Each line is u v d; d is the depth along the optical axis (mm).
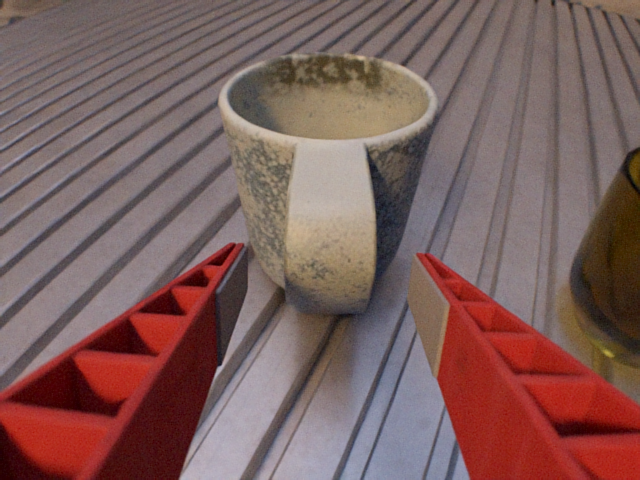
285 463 167
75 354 59
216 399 197
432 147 363
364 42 536
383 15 611
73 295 227
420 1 682
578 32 606
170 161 322
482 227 271
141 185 300
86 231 265
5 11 620
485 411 65
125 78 448
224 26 575
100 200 287
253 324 216
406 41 526
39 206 292
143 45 516
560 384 59
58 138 360
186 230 266
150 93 410
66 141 346
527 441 51
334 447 172
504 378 60
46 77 455
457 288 99
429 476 174
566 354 66
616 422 55
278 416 183
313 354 207
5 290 228
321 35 537
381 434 176
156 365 58
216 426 177
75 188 298
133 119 371
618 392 56
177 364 64
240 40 522
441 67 465
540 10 687
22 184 307
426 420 180
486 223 274
